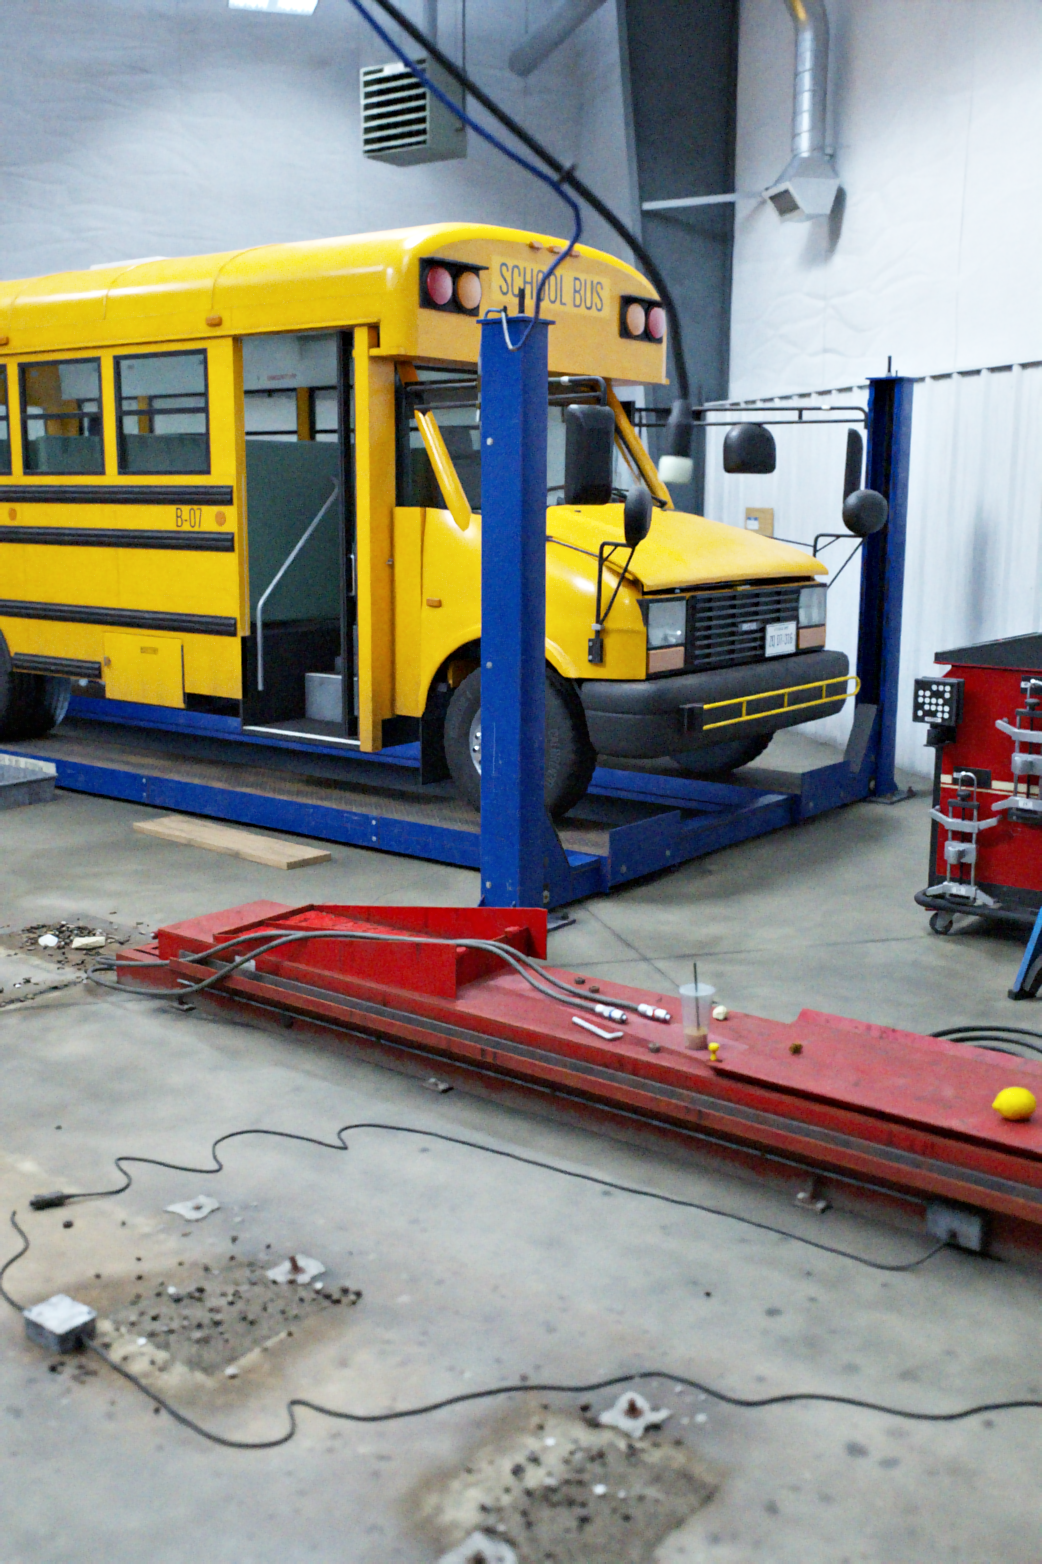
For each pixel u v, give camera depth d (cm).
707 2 1195.7
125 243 1489.1
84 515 830.0
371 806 746.5
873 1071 384.0
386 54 1523.3
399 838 718.4
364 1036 460.1
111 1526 254.2
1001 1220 344.0
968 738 581.1
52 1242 350.2
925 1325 317.5
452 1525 254.9
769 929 606.7
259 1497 261.8
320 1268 337.9
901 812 833.2
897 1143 353.9
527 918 478.0
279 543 791.4
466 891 661.8
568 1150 401.1
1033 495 820.0
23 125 1445.3
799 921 618.4
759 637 734.8
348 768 955.7
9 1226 357.7
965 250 904.4
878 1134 356.6
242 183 1506.7
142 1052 469.3
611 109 1489.9
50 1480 265.9
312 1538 251.6
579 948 579.7
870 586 867.2
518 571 575.6
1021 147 846.1
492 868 603.9
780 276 1141.5
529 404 567.5
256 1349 306.9
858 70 1019.1
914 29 948.8
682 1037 411.2
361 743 726.3
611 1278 335.7
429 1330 314.4
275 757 993.7
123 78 1461.6
